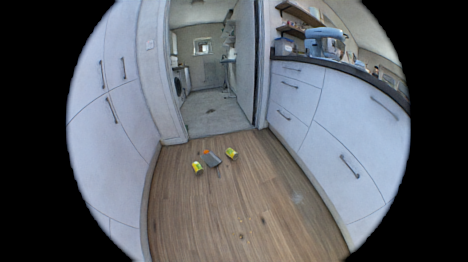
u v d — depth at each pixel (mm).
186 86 2558
